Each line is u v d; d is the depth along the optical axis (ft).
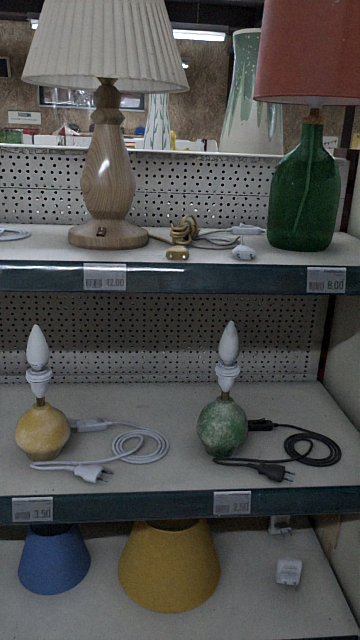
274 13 2.319
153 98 3.671
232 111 3.624
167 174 3.142
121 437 2.934
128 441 2.928
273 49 2.349
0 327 3.394
